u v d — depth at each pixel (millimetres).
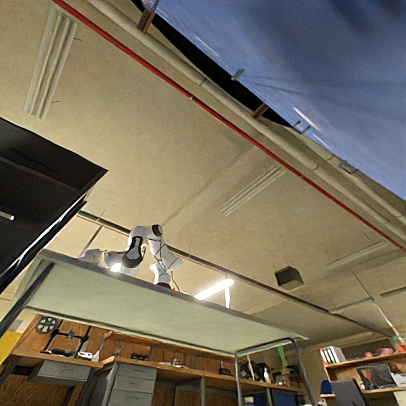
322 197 3734
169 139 3081
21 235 1140
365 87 183
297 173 3028
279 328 1423
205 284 5872
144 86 2629
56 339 2609
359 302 5498
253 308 6701
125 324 1479
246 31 281
